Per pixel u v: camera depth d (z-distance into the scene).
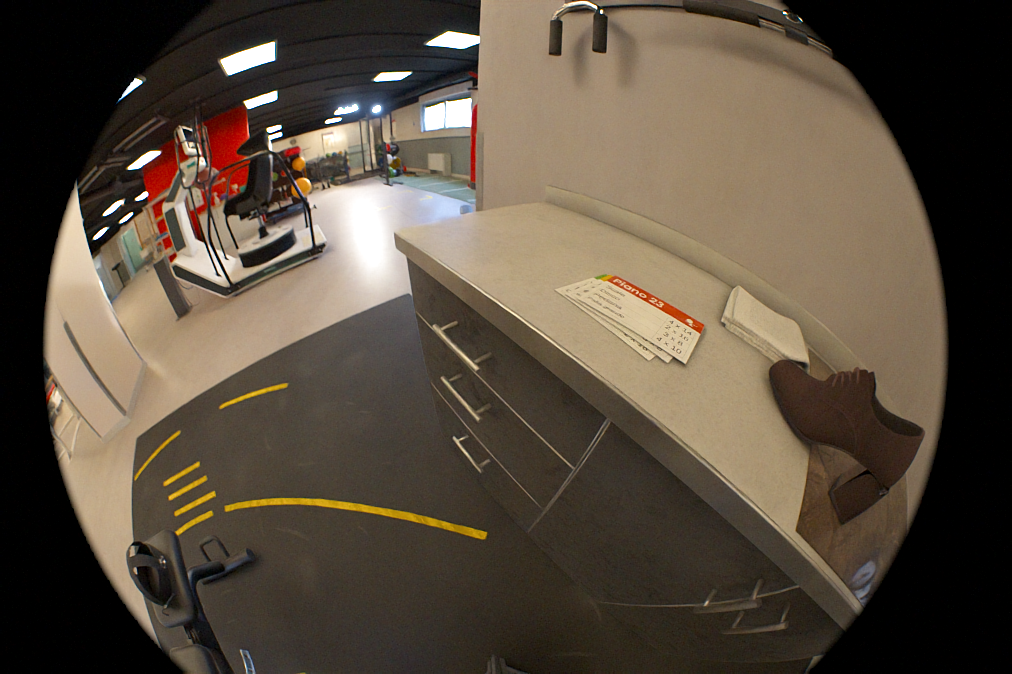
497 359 0.425
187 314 1.860
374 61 2.638
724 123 0.271
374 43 1.906
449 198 4.239
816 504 0.111
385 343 1.582
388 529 0.845
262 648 0.311
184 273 1.478
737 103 0.223
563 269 0.392
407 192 4.791
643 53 0.285
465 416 0.691
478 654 0.516
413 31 1.776
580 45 0.361
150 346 1.445
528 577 0.741
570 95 0.477
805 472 0.142
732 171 0.316
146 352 1.372
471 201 4.043
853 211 0.134
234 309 1.882
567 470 0.397
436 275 0.424
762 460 0.164
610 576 0.440
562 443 0.377
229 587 0.458
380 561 0.747
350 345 1.561
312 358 1.467
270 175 1.835
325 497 0.898
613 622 0.579
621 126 0.441
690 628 0.260
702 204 0.402
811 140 0.143
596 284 0.359
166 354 1.388
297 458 1.003
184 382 1.206
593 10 0.242
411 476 1.017
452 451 1.113
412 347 1.564
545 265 0.399
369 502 0.915
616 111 0.426
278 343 1.560
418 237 0.476
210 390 1.196
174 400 1.074
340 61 2.163
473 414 0.504
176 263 1.360
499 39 0.479
